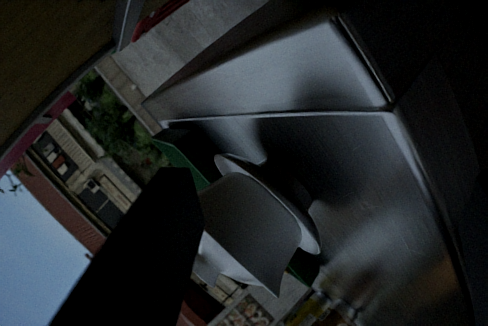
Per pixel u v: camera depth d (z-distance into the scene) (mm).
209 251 195
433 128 107
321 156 162
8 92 298
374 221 169
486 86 129
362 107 107
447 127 111
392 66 96
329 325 465
